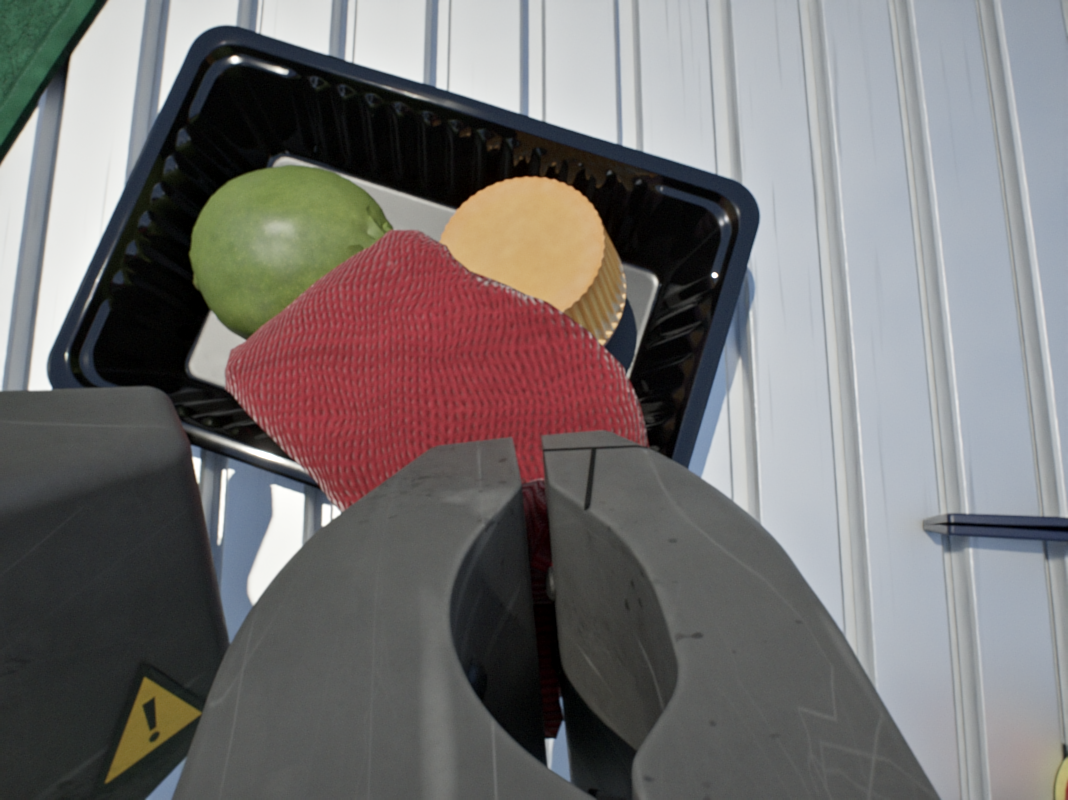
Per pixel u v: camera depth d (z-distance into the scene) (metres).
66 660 0.100
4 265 0.287
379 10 0.309
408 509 0.105
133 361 0.258
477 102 0.253
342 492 0.190
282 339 0.202
